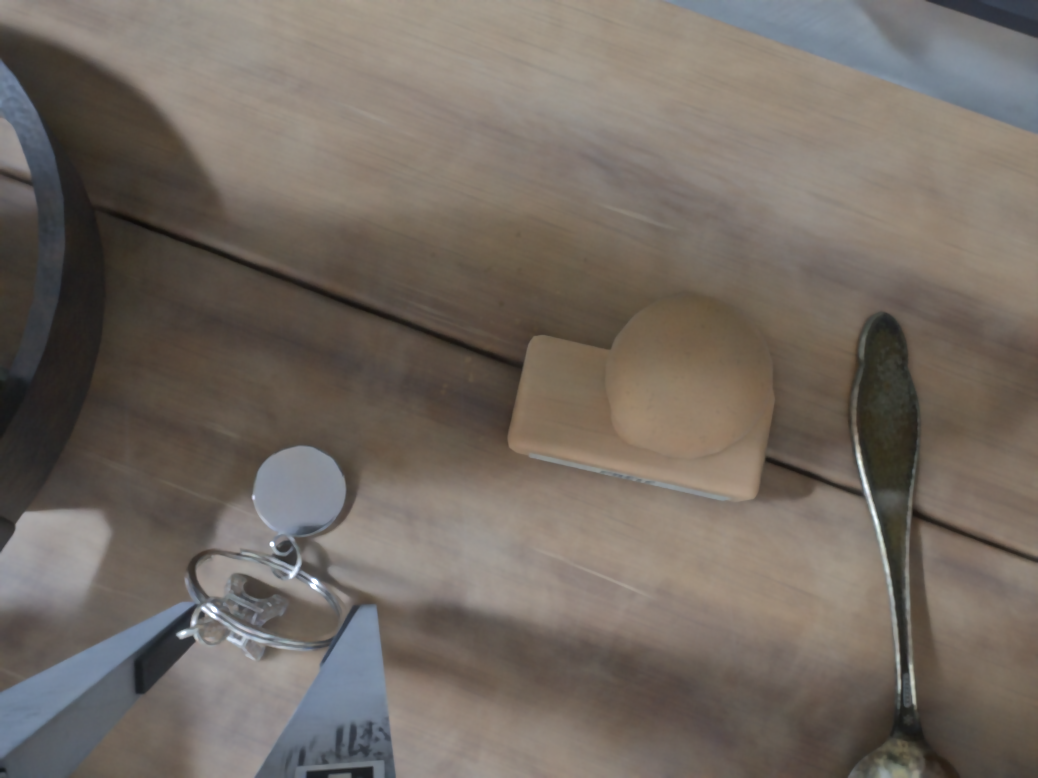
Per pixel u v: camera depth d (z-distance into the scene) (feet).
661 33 0.786
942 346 0.741
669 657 0.688
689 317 0.491
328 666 0.524
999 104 0.835
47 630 0.675
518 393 0.672
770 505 0.712
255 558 0.671
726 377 0.480
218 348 0.720
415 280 0.736
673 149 0.766
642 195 0.757
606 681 0.683
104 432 0.704
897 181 0.767
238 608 0.643
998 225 0.763
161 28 0.770
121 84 0.759
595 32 0.784
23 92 0.663
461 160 0.757
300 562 0.674
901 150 0.773
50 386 0.622
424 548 0.696
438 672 0.680
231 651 0.677
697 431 0.485
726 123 0.772
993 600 0.704
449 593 0.691
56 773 0.455
